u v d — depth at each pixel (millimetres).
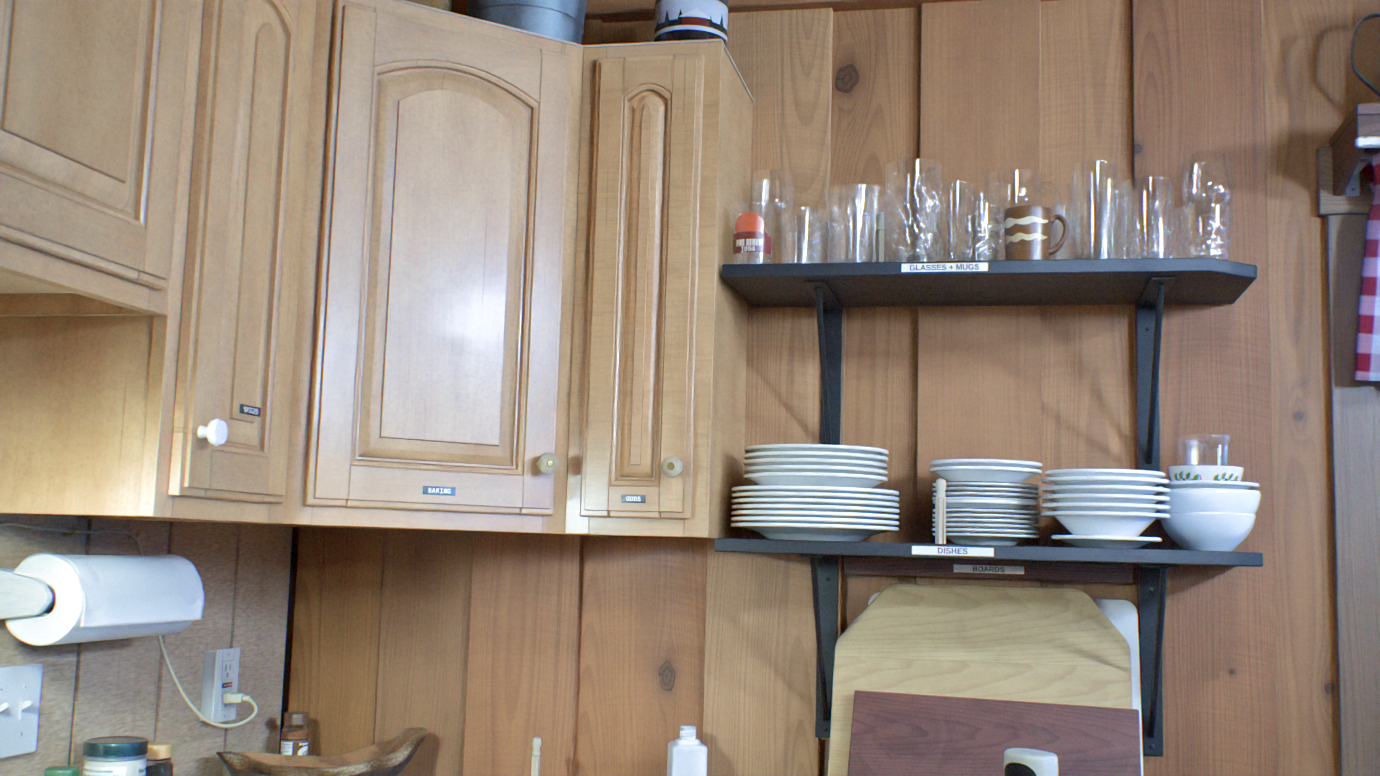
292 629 2594
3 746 1817
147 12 1599
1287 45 2351
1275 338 2298
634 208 2187
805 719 2355
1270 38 2358
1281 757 2219
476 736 2463
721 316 2227
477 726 2465
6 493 1674
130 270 1561
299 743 2441
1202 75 2355
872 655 2280
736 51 2523
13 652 1845
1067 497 2072
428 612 2528
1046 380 2362
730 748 2373
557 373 2161
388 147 2040
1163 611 2111
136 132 1575
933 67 2448
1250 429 2271
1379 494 2220
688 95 2186
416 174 2056
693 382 2136
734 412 2339
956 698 2204
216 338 1723
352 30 2019
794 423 2420
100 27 1501
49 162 1428
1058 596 2267
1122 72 2400
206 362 1701
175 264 1672
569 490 2167
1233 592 2246
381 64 2041
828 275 2160
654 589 2451
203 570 2285
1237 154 2328
